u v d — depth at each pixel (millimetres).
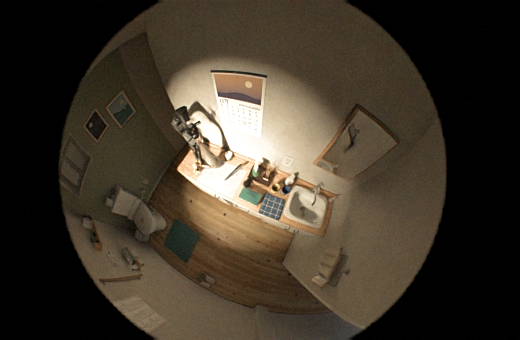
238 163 1106
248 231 1559
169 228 1494
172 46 305
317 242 898
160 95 1164
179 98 721
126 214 1017
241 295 1097
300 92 410
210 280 1152
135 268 558
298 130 595
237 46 307
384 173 426
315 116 473
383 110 235
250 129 751
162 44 274
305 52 249
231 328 438
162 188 1779
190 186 1821
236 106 624
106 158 687
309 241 1051
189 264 1274
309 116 490
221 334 296
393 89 133
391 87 135
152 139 1399
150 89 951
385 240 249
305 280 675
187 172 1057
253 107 586
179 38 260
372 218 419
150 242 1329
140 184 1402
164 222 1480
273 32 216
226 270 1288
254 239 1510
